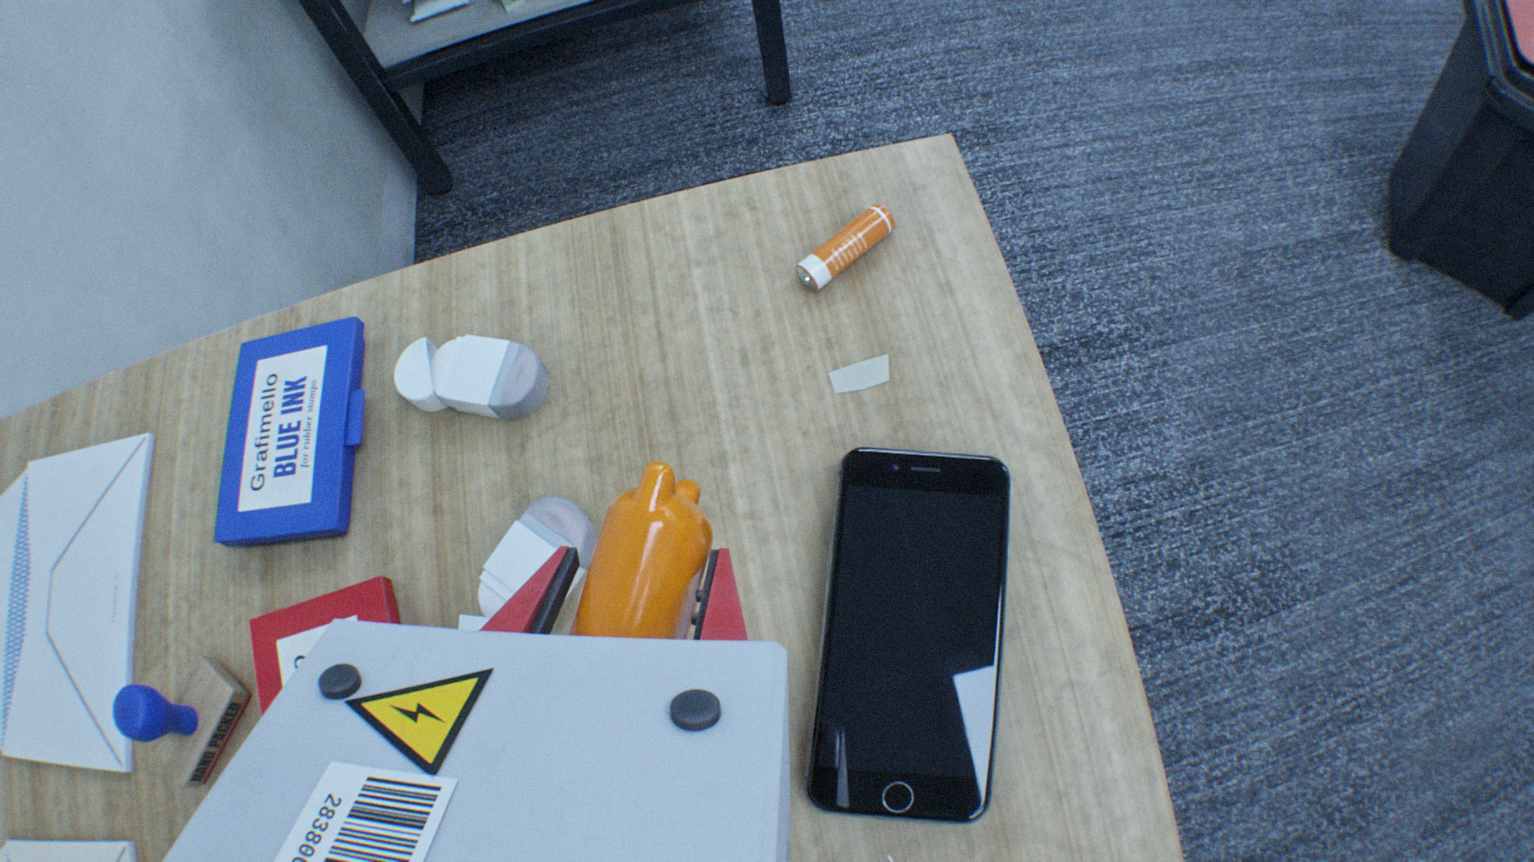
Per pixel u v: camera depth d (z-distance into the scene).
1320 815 0.856
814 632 0.313
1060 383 1.139
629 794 0.084
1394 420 1.041
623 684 0.101
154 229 0.697
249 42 0.912
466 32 1.151
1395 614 0.936
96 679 0.335
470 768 0.087
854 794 0.271
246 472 0.354
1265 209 1.206
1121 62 1.357
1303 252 1.168
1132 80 1.338
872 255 0.373
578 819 0.081
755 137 1.375
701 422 0.352
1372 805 0.843
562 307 0.384
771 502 0.335
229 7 0.863
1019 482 0.325
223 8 0.848
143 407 0.401
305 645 0.317
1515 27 0.715
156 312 0.688
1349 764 0.873
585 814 0.081
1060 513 0.318
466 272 0.400
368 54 1.111
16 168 0.497
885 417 0.343
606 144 1.412
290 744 0.088
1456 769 0.831
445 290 0.397
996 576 0.294
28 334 0.506
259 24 0.940
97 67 0.607
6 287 0.483
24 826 0.310
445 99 1.525
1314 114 1.271
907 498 0.309
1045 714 0.289
